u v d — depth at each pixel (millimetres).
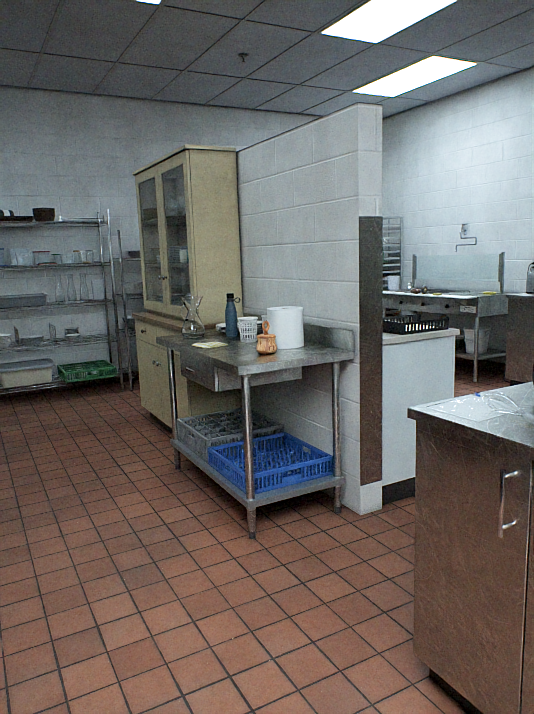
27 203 5590
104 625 2107
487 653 1468
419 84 5792
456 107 6218
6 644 2022
